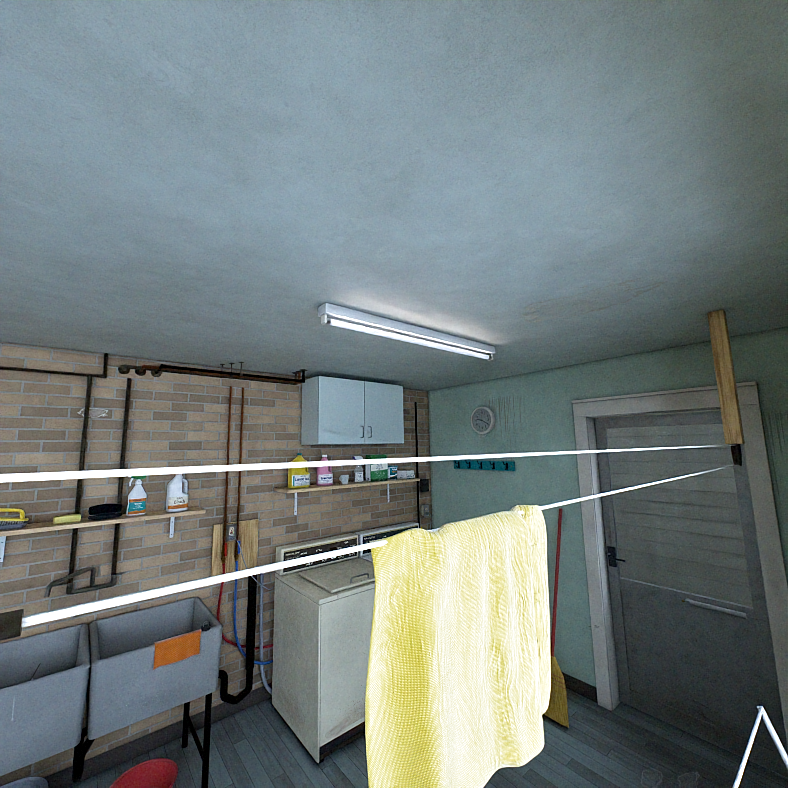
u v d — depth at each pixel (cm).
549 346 240.6
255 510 287.8
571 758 220.0
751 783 202.0
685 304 171.4
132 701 180.5
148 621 231.0
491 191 93.0
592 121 73.3
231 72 62.6
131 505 225.9
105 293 148.9
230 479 279.0
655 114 72.0
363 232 109.8
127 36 56.9
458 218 103.8
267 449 299.2
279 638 265.4
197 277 136.5
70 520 207.7
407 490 386.5
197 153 79.6
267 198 94.2
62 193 91.1
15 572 203.7
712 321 180.8
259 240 113.1
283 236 111.2
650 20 56.0
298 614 246.4
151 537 244.1
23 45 57.9
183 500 241.7
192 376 270.8
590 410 283.9
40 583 209.3
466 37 57.9
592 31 57.3
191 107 68.9
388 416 343.3
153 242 113.2
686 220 106.6
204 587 259.9
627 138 77.6
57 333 197.7
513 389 338.5
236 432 285.6
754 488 212.0
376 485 362.4
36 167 82.7
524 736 48.0
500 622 49.3
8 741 154.1
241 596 274.3
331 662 228.0
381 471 345.9
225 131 74.2
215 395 279.2
